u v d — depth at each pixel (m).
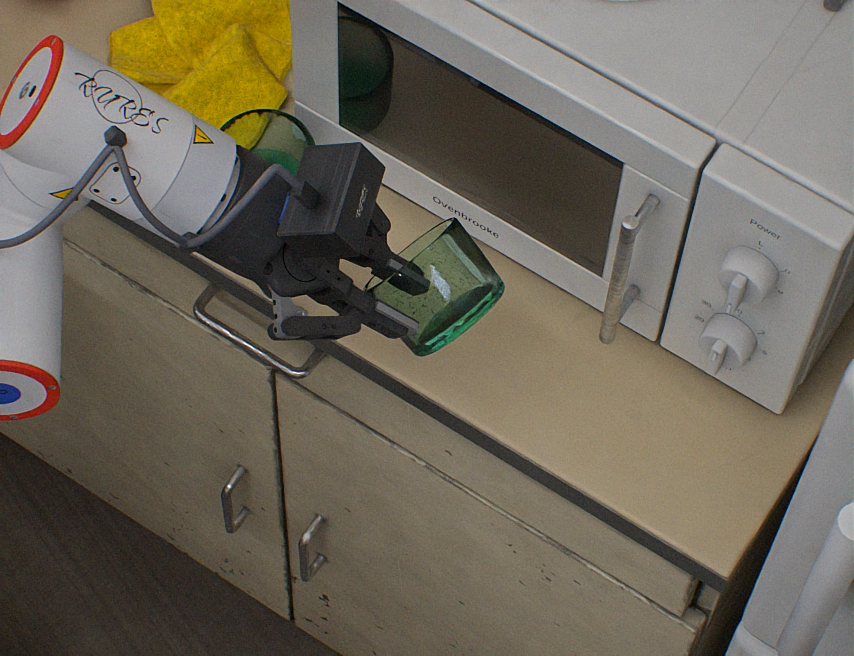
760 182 1.490
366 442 1.933
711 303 1.618
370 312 1.478
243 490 2.224
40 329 1.378
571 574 1.893
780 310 1.570
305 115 1.761
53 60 1.344
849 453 1.159
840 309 1.664
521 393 1.706
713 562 1.644
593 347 1.728
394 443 1.905
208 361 2.006
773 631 1.387
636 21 1.548
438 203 1.743
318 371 1.873
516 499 1.837
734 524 1.660
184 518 2.413
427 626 2.217
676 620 1.839
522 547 1.910
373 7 1.576
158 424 2.222
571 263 1.695
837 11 1.560
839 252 1.472
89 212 1.900
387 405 1.843
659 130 1.507
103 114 1.351
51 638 2.536
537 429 1.692
